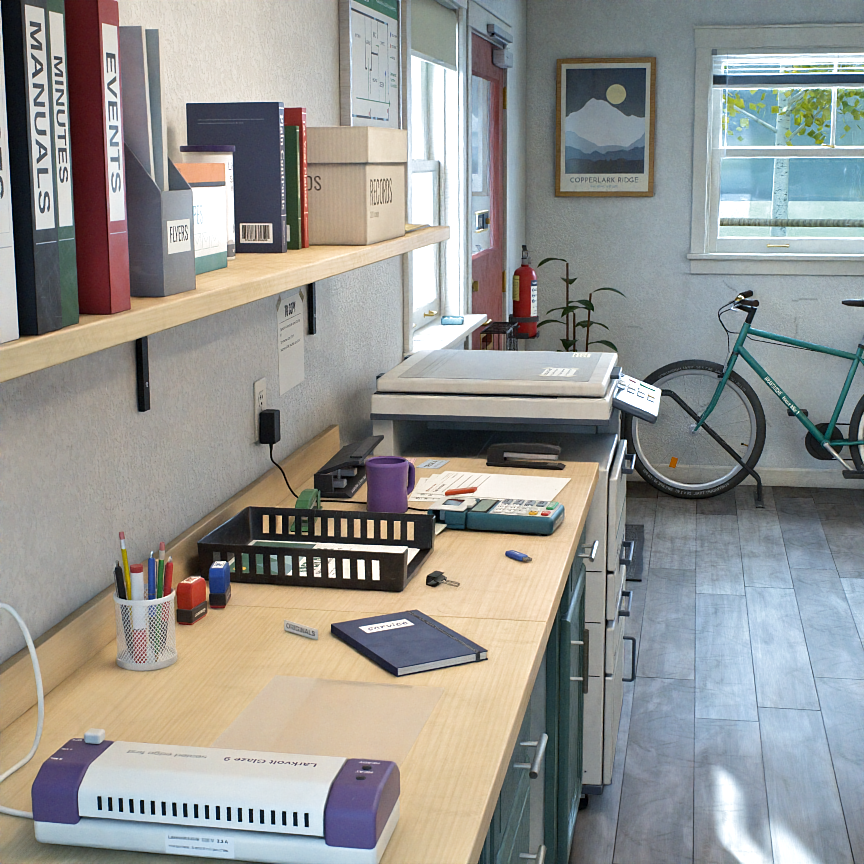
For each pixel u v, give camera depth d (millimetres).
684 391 7004
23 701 1767
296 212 2324
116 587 1922
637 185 6846
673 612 5052
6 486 1750
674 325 6955
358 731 1712
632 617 5000
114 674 1905
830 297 6799
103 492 2043
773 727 4024
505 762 1668
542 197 6955
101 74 1316
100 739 1477
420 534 2499
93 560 2014
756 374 6927
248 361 2694
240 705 1795
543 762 2851
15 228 1181
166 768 1417
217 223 1905
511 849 1962
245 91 2628
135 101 1509
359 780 1388
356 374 3564
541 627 2090
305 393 3098
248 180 2229
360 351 3599
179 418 2339
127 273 1392
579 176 6887
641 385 3736
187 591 2096
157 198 1513
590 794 3605
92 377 1994
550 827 2846
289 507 2822
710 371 6642
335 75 3273
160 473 2261
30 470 1813
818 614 5019
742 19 6640
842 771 3728
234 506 2571
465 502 2681
